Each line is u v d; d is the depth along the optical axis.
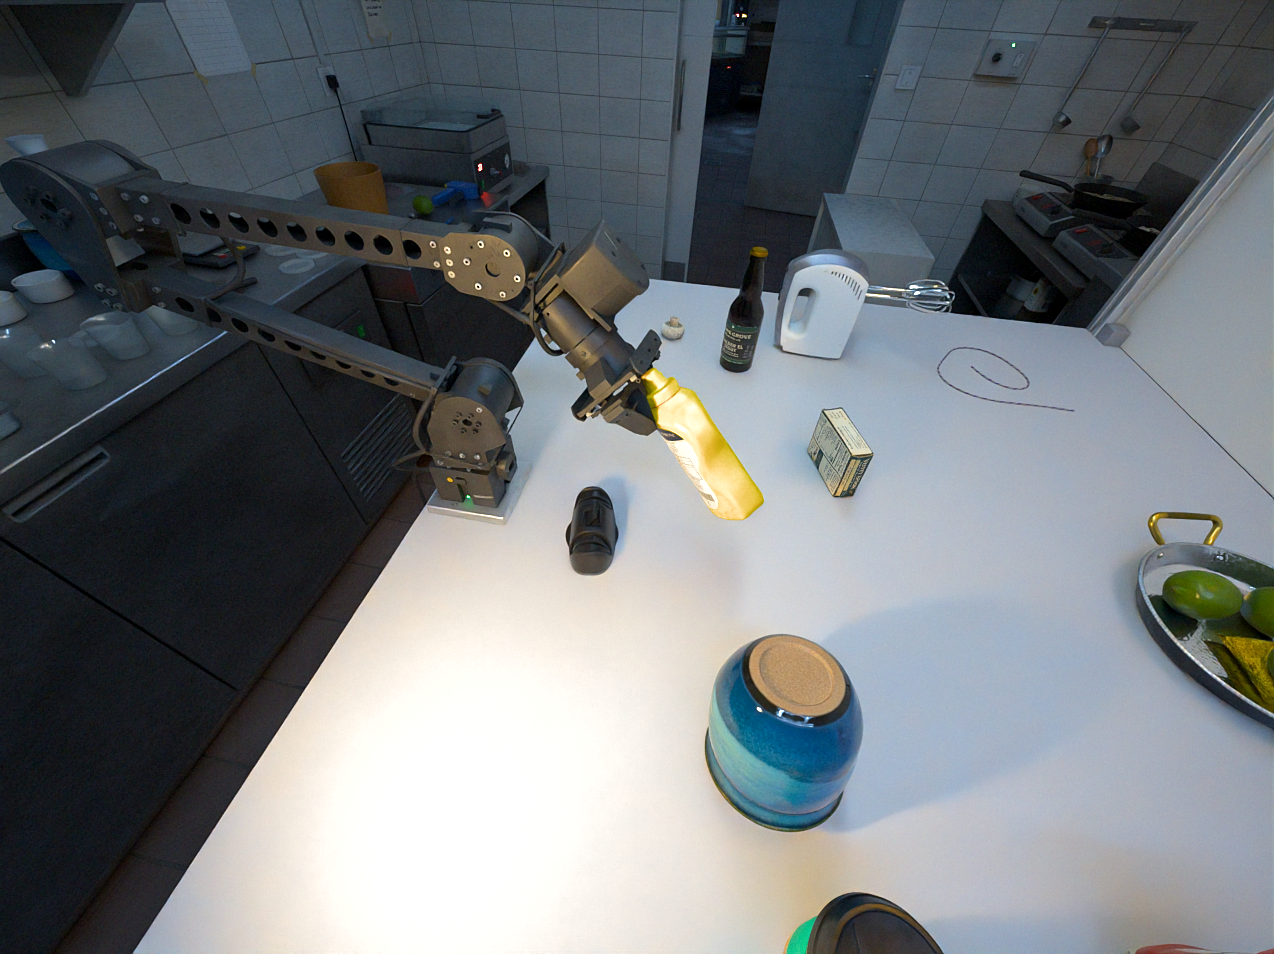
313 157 1.822
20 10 1.030
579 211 2.682
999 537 0.682
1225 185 0.891
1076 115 2.014
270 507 1.222
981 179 2.228
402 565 0.613
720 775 0.431
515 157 2.552
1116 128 2.018
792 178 4.303
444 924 0.382
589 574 0.610
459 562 0.619
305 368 1.252
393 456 1.686
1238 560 0.633
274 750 0.463
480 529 0.657
